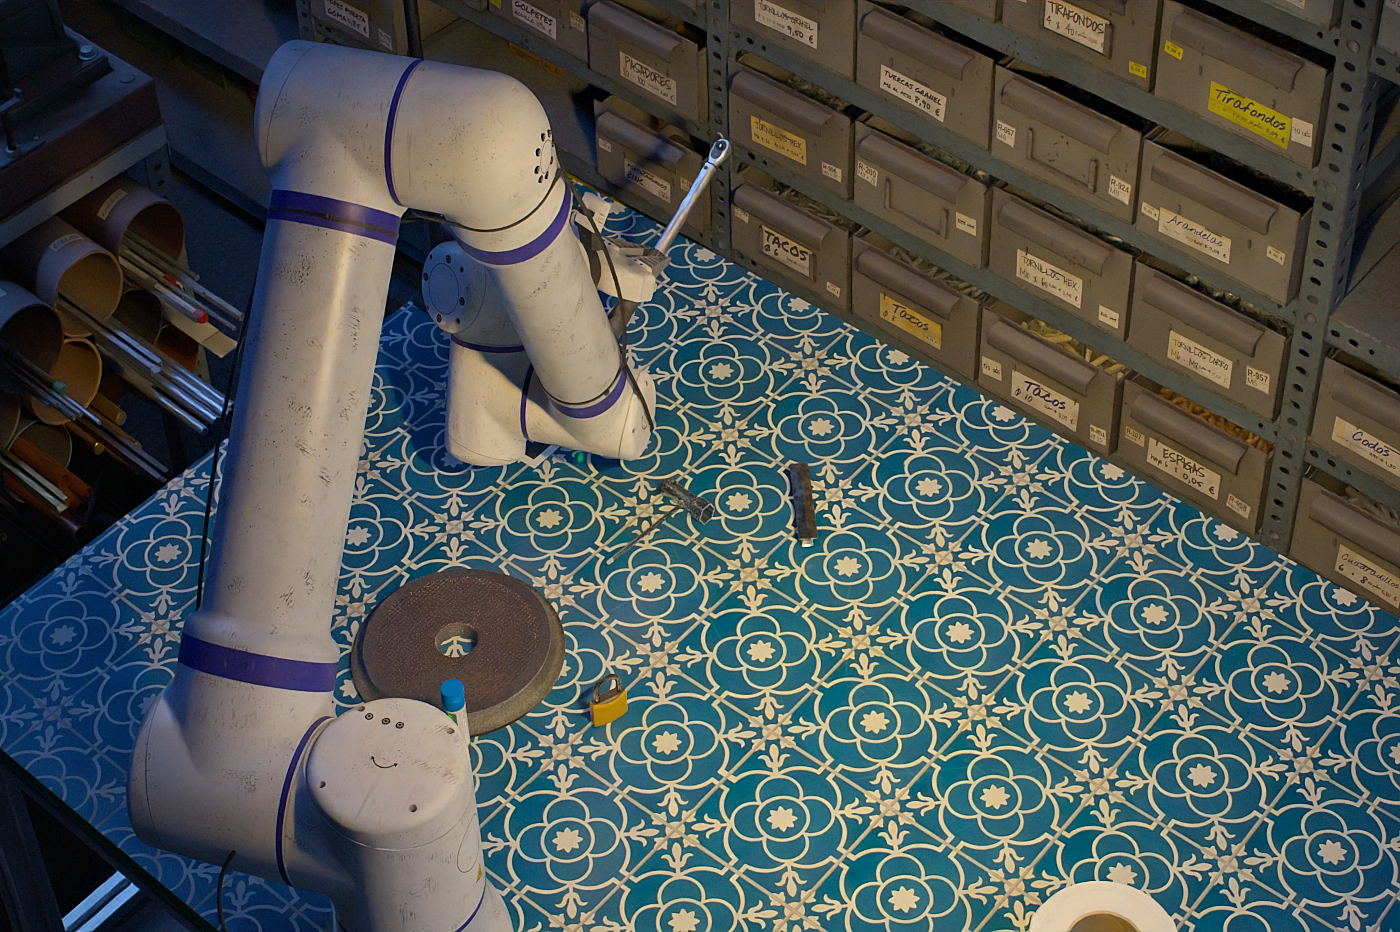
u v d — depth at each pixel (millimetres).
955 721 2648
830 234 3306
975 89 2982
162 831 2286
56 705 2676
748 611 2770
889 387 3046
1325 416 2857
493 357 2789
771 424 2998
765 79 3235
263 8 4286
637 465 2948
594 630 2752
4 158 3065
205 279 4389
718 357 3091
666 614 2768
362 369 2302
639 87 3424
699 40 3501
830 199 3292
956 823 2546
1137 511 2881
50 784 2594
